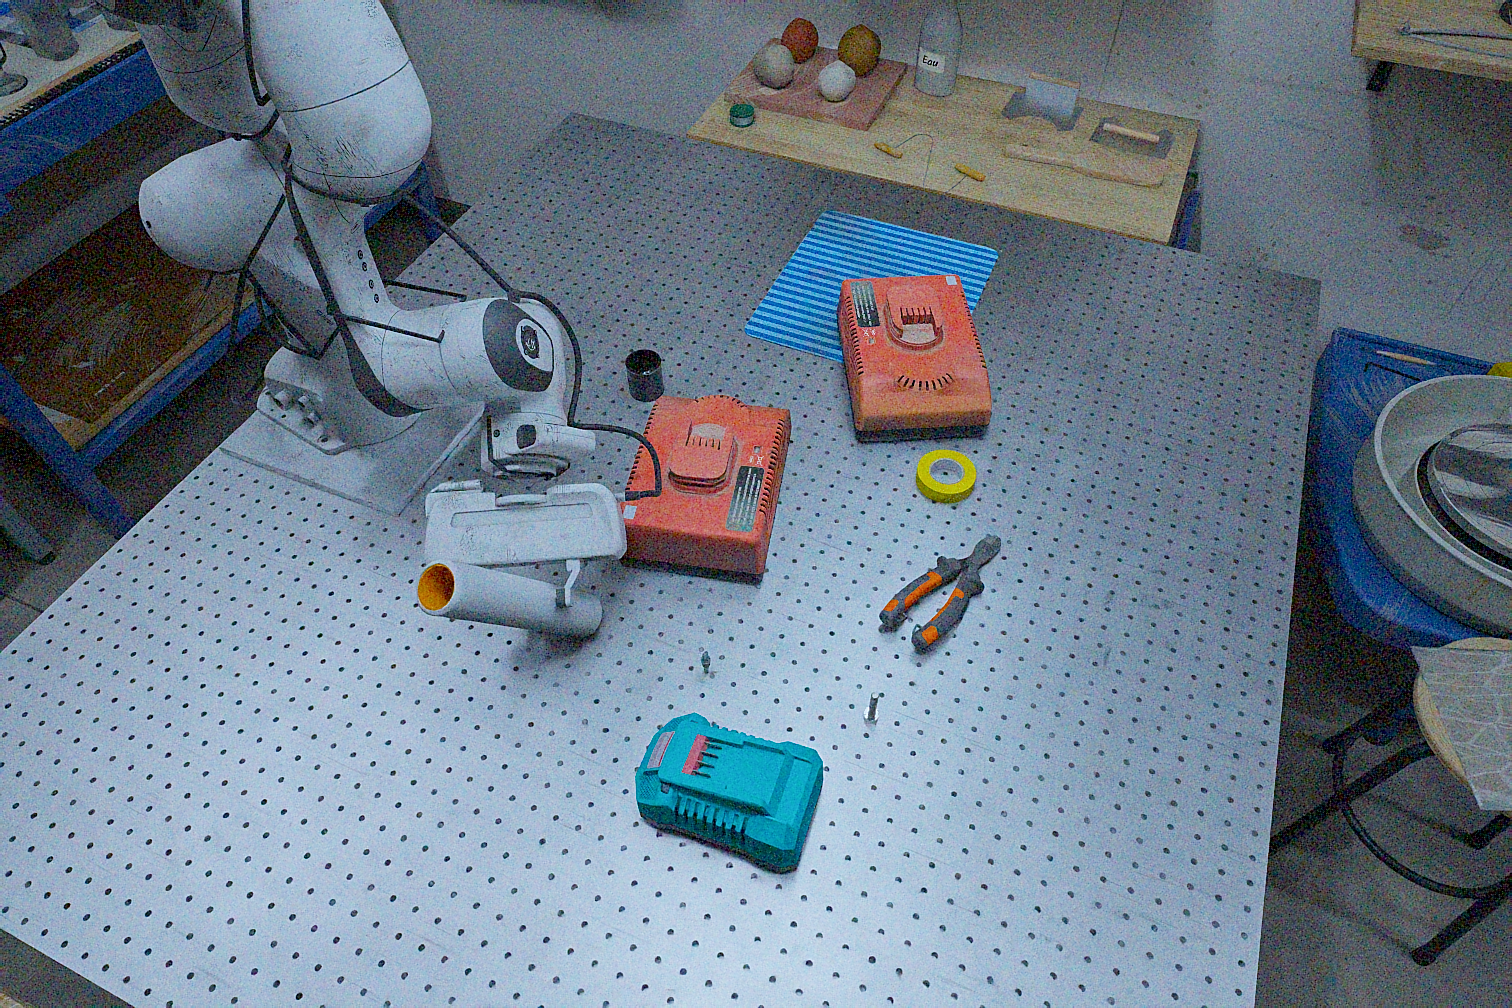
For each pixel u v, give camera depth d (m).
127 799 0.948
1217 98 1.791
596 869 0.899
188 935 0.868
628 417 1.272
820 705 1.003
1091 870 0.893
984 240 1.509
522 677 1.028
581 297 1.435
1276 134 1.795
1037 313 1.396
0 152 1.672
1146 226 1.617
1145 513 1.159
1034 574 1.105
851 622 1.067
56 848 0.917
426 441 1.233
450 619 1.077
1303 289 1.423
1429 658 1.404
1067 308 1.402
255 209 0.967
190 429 2.381
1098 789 0.942
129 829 0.929
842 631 1.060
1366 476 1.597
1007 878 0.889
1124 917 0.876
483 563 0.954
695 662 1.037
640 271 1.470
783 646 1.048
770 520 1.105
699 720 0.918
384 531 1.162
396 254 2.825
